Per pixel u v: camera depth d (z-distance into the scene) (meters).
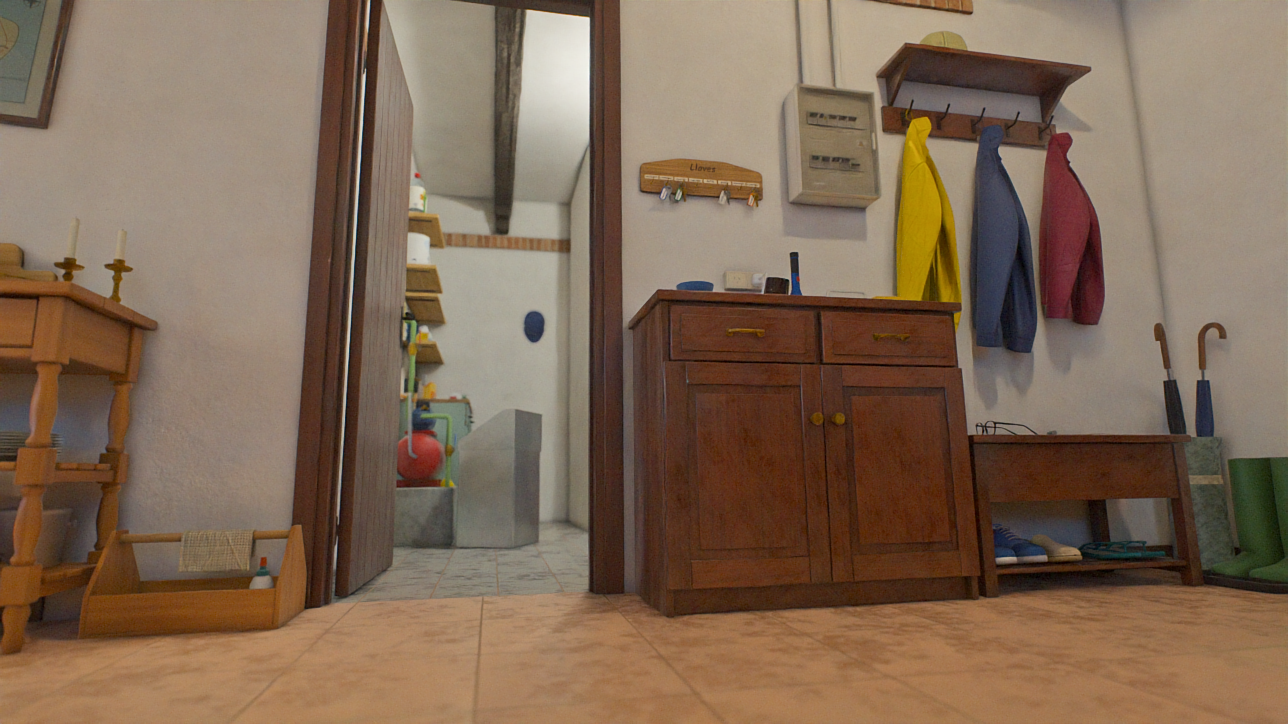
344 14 2.241
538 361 5.634
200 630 1.647
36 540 1.517
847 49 2.648
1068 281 2.492
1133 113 2.895
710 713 1.053
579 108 4.376
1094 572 2.443
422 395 5.295
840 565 1.861
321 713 1.075
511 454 3.568
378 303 2.465
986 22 2.812
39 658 1.431
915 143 2.502
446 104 4.310
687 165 2.408
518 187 5.562
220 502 1.950
